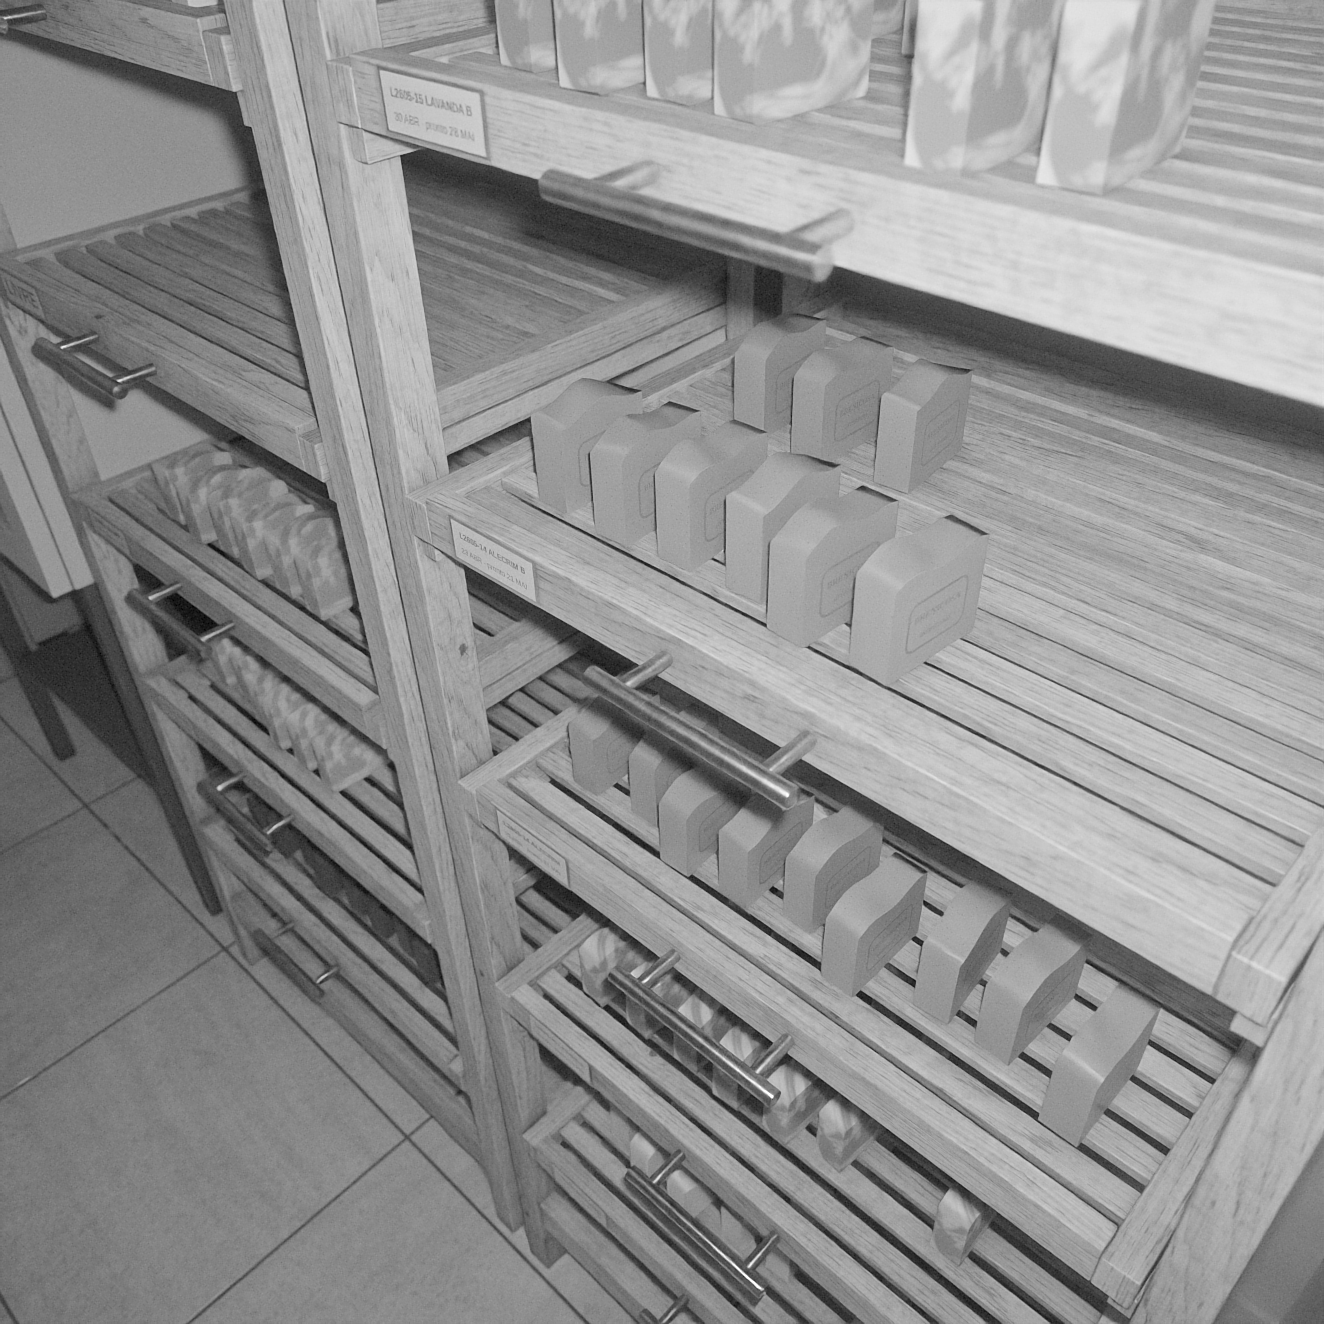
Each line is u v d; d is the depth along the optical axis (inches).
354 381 30.46
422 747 38.11
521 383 36.54
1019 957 27.53
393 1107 62.77
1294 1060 18.79
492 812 35.29
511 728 53.10
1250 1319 50.90
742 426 27.56
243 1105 63.08
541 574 27.16
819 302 38.75
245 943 68.81
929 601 23.54
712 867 33.41
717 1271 44.15
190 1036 66.47
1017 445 31.53
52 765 84.12
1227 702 23.34
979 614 25.78
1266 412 32.91
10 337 46.10
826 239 16.62
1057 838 20.05
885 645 23.38
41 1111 63.12
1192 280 14.08
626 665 56.37
